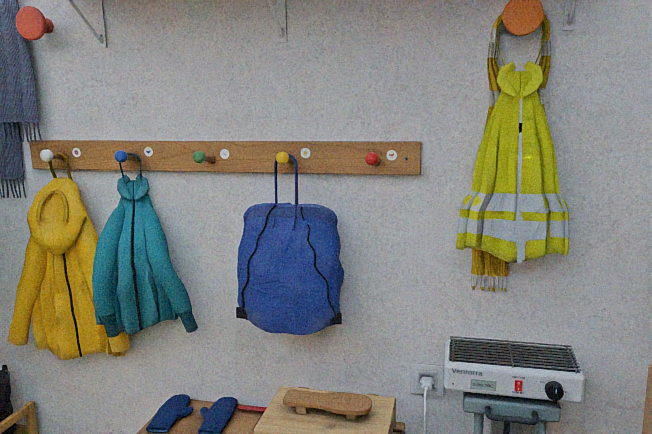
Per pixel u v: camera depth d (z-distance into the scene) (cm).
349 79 142.0
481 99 136.1
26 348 182.0
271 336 161.9
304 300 145.1
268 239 146.1
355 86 142.0
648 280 136.5
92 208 166.0
